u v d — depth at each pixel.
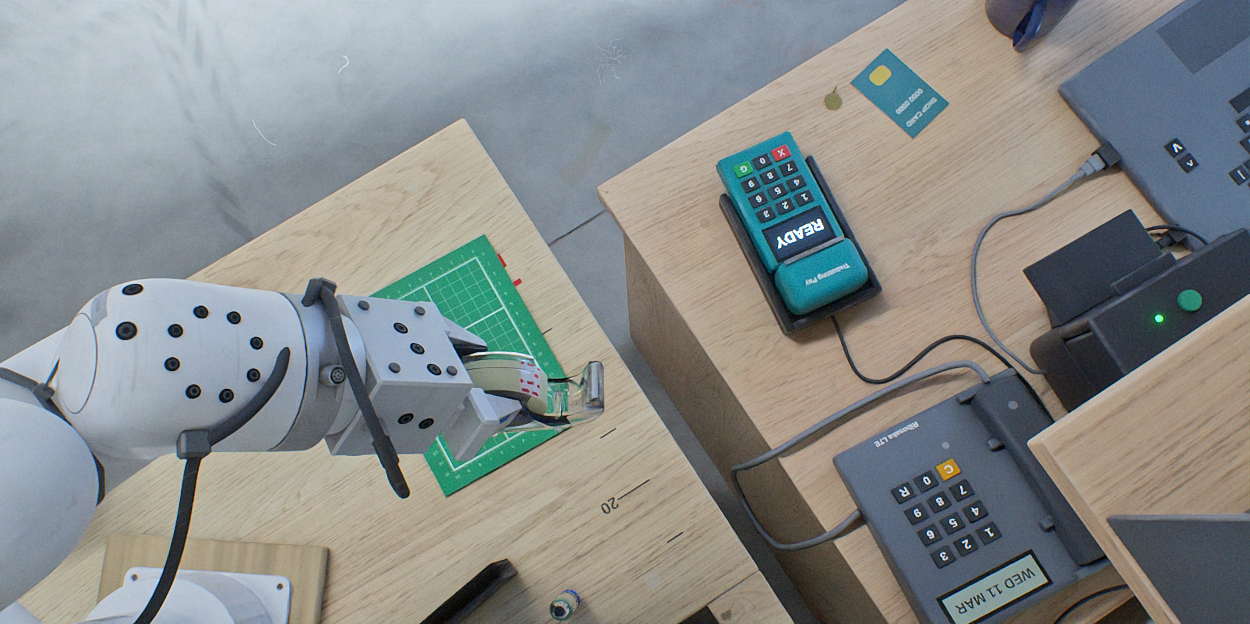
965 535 0.913
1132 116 1.022
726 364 0.993
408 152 0.900
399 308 0.547
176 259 1.791
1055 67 1.051
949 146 1.035
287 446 0.486
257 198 1.812
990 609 0.889
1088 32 1.059
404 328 0.535
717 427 1.365
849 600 1.172
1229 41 1.037
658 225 1.020
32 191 1.817
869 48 1.056
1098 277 0.948
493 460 0.844
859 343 0.996
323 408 0.479
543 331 0.868
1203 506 0.425
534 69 1.857
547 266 0.879
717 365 0.993
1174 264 0.885
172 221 1.804
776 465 1.081
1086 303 0.943
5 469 0.371
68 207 1.810
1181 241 1.014
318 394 0.476
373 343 0.512
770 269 0.978
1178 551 0.380
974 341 0.993
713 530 0.835
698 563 0.830
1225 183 1.008
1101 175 1.028
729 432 1.280
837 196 1.025
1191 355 0.437
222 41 1.871
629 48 1.864
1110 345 0.841
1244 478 0.427
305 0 1.886
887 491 0.938
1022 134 1.037
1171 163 1.013
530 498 0.841
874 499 0.936
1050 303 0.944
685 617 0.822
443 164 0.897
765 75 1.852
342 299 0.525
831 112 1.043
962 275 1.009
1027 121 1.040
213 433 0.439
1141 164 1.012
